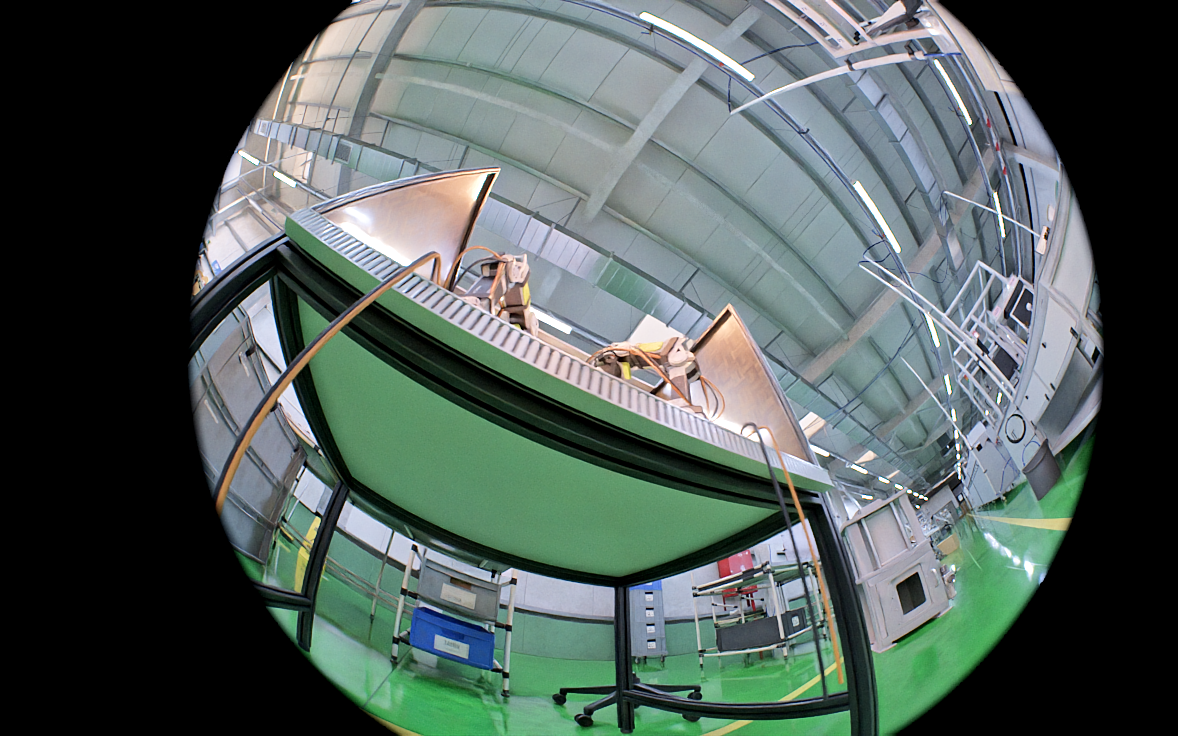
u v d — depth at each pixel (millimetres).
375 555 1719
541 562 800
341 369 294
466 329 250
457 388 273
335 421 376
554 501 486
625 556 715
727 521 579
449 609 777
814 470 490
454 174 604
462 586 843
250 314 1378
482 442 382
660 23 1597
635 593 2807
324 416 365
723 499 410
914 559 705
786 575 2547
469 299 426
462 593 810
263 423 355
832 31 495
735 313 1204
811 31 632
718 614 3515
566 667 1504
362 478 533
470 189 798
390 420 360
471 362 277
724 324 1278
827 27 487
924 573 606
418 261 217
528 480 442
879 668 292
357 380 308
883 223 2914
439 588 756
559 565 811
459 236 955
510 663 1194
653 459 338
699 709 299
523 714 344
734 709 251
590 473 426
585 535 598
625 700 445
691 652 2748
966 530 2246
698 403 1179
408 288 231
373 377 305
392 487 528
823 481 479
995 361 1286
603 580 876
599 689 650
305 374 275
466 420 354
